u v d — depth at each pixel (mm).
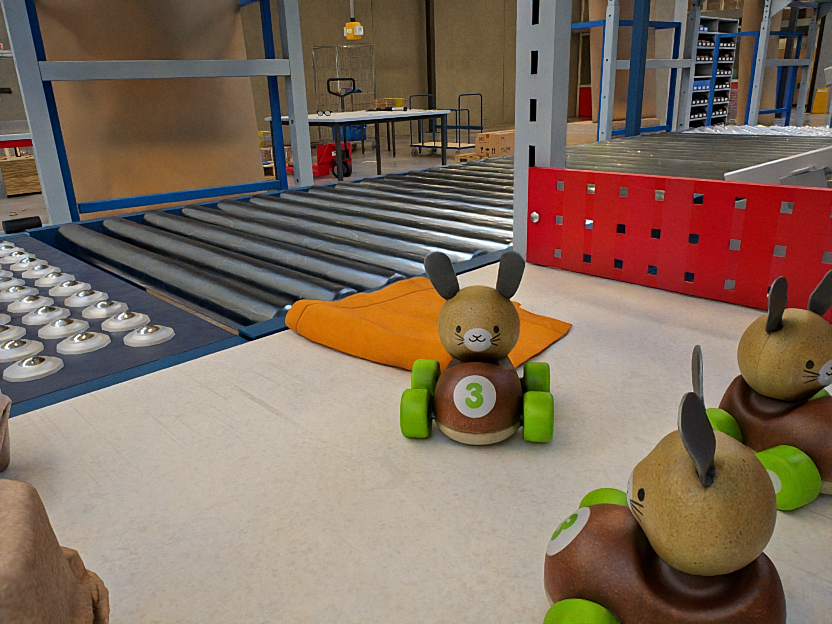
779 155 1704
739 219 581
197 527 326
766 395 347
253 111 2333
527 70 714
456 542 309
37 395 505
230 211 1267
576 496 340
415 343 482
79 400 467
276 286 767
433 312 594
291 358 526
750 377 347
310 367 508
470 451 385
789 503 313
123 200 2031
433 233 987
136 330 615
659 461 227
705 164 1620
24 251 982
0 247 968
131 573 296
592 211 687
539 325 565
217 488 357
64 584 196
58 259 926
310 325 553
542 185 724
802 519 316
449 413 379
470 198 1231
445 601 274
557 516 325
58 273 813
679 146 2031
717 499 210
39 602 165
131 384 490
